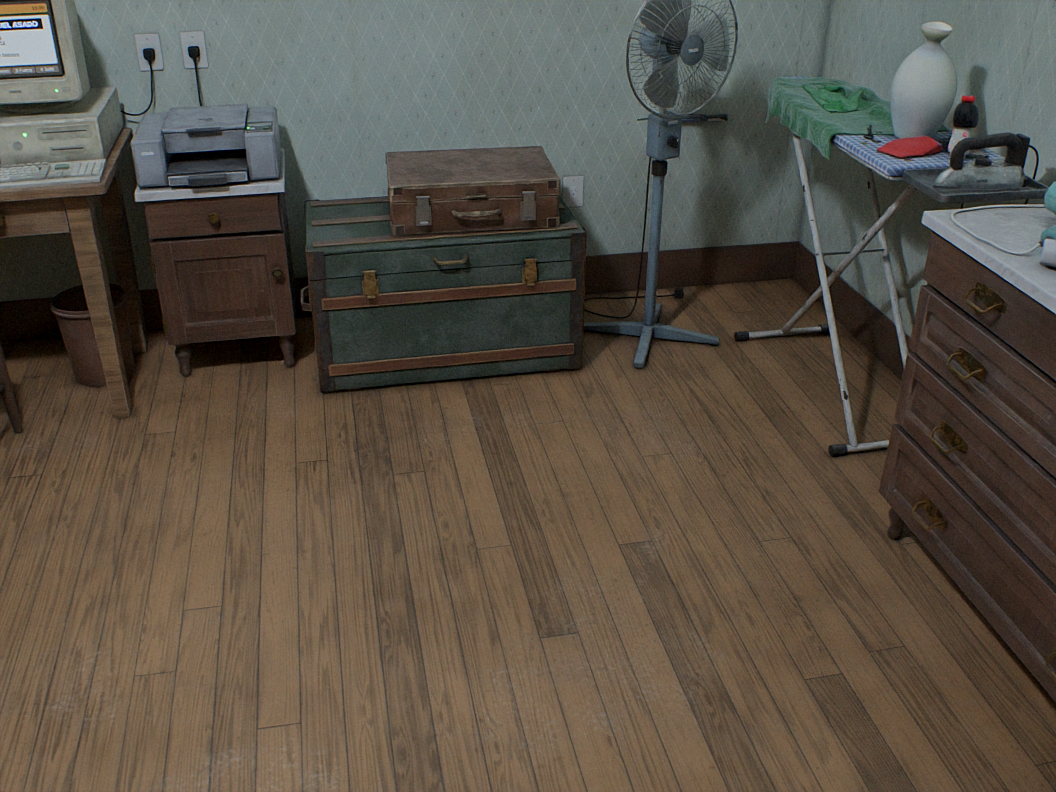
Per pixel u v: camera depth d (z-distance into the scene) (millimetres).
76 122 2880
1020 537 2069
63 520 2727
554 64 3548
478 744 2084
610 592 2493
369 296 3157
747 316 3845
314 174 3568
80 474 2917
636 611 2434
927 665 2277
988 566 2188
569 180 3761
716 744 2085
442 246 3154
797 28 3656
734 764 2040
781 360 3541
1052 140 2581
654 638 2355
